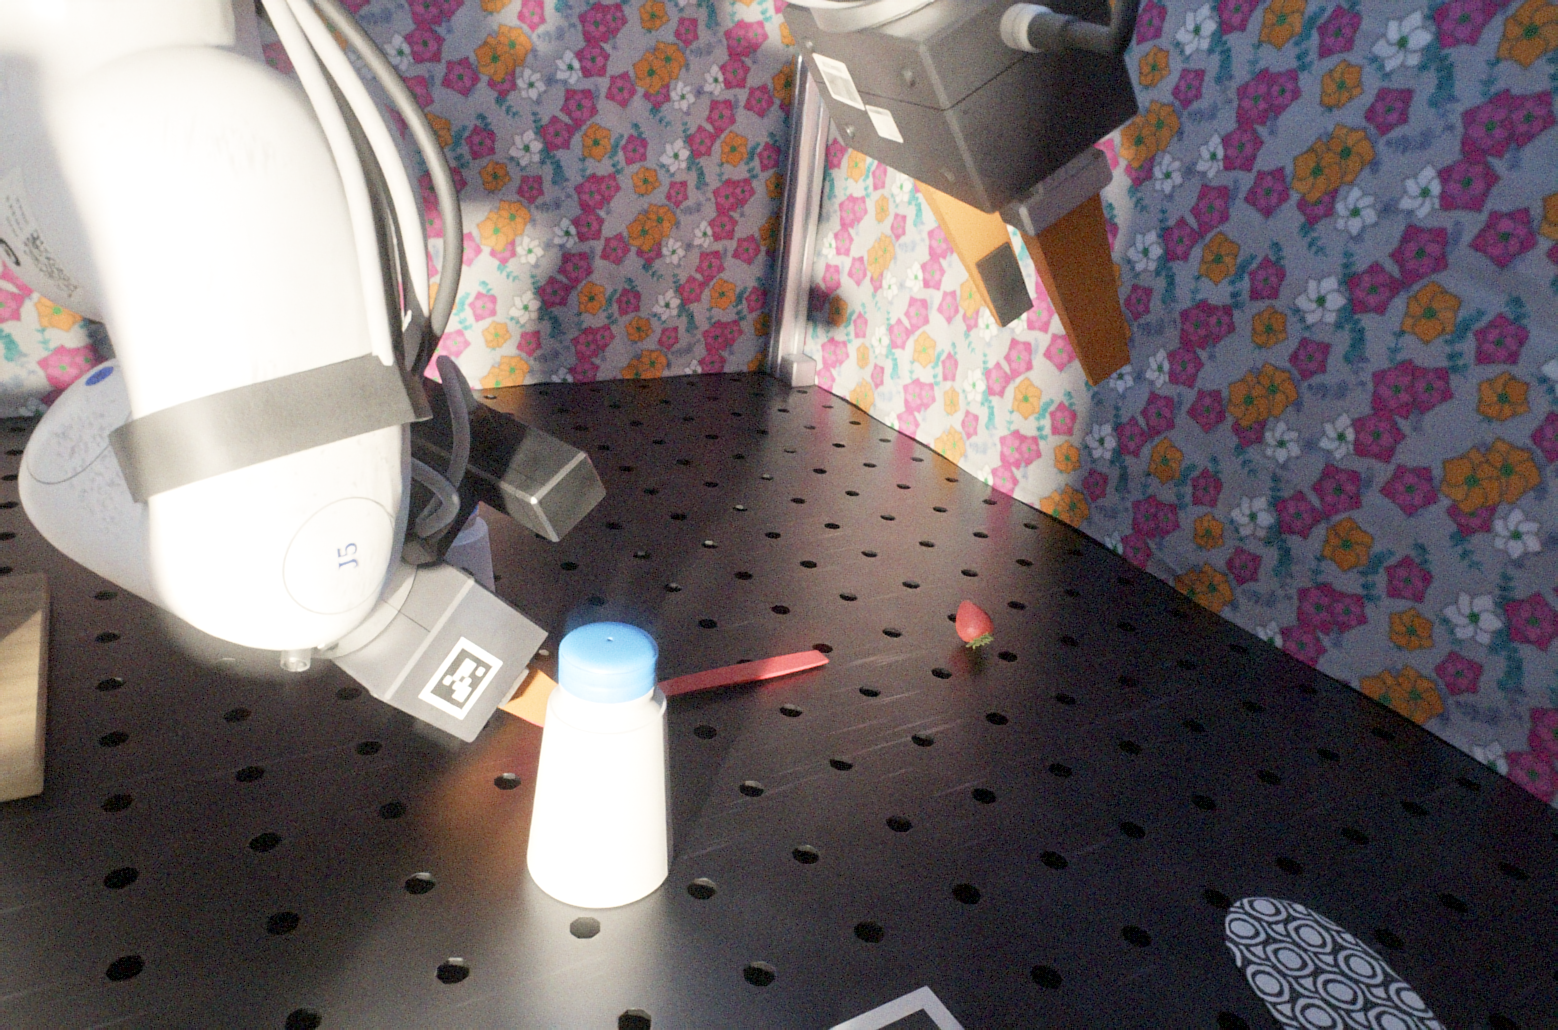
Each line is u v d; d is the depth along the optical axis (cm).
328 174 28.7
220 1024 37.3
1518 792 58.3
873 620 68.5
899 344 101.7
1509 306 56.7
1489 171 56.6
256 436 28.1
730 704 58.3
